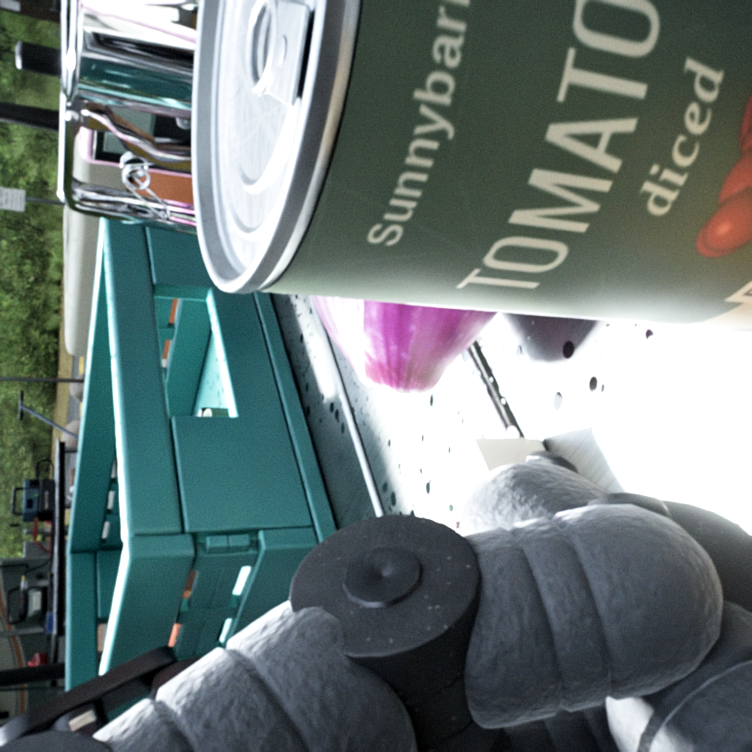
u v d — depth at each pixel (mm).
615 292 130
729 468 171
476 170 101
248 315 478
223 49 144
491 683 80
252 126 126
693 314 144
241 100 133
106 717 319
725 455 172
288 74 101
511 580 82
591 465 212
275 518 372
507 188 104
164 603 367
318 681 75
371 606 81
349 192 98
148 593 357
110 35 239
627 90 103
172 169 321
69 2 306
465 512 122
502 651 79
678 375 185
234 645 82
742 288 136
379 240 106
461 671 80
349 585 84
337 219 101
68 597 724
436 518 240
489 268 117
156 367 421
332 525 380
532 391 237
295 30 99
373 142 94
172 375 630
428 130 95
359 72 89
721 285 133
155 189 1160
